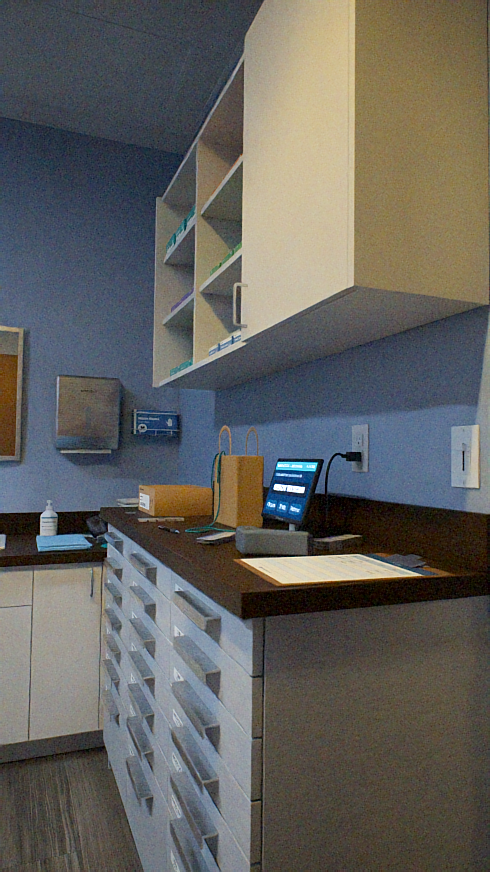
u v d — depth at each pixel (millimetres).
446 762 954
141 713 1387
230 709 912
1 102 2608
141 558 1504
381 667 914
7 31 2171
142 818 1477
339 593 880
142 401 2907
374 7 954
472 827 969
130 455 2875
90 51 2273
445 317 1130
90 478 2800
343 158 960
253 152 1339
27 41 2218
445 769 953
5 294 2688
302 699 862
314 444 1613
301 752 858
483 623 993
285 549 1123
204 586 981
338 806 878
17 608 2106
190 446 2761
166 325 2289
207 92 2519
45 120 2743
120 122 2747
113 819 1816
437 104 996
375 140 946
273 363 1680
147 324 2930
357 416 1413
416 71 982
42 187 2766
